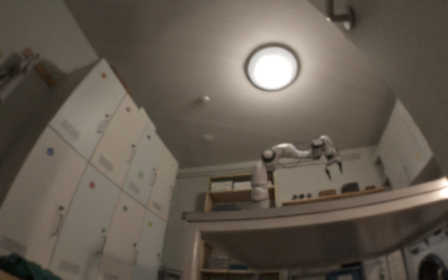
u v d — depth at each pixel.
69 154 1.131
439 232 1.059
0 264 0.497
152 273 1.741
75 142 1.189
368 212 0.540
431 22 0.152
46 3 1.248
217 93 2.389
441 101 0.172
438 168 1.550
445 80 0.157
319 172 2.980
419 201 0.495
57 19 1.405
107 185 1.436
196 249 0.634
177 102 2.516
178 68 2.136
